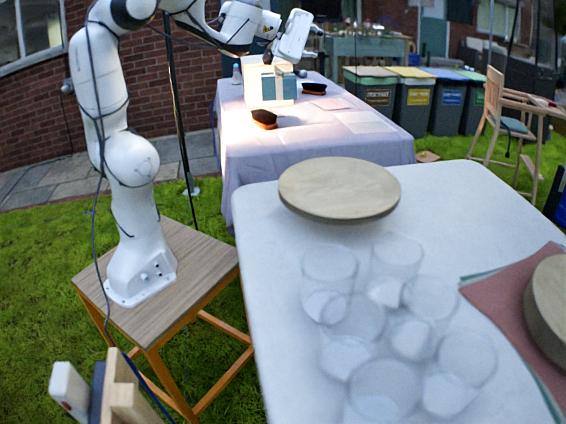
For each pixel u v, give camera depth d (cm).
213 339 131.8
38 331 126.8
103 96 58.5
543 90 265.4
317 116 128.4
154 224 79.7
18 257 175.0
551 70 254.0
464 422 32.9
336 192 69.5
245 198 80.3
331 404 38.1
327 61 424.2
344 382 40.8
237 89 173.2
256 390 112.6
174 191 232.6
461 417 33.6
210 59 306.9
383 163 110.9
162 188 238.8
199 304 81.2
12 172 300.5
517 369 37.5
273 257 62.7
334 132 113.6
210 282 84.8
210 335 133.5
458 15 463.6
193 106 328.5
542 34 746.0
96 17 54.3
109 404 41.0
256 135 113.6
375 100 274.2
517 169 211.2
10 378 102.7
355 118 125.7
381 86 268.0
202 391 110.2
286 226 70.5
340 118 125.8
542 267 46.7
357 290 54.8
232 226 110.3
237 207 77.2
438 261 59.1
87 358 119.5
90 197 233.3
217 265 90.1
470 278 54.4
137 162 62.7
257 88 136.3
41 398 99.2
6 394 95.7
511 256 58.1
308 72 206.1
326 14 213.1
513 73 285.1
